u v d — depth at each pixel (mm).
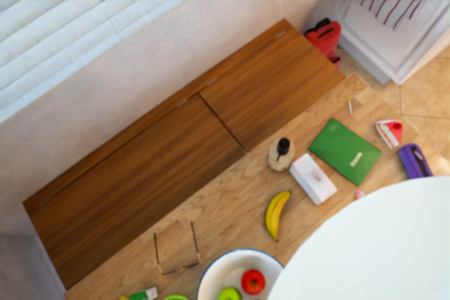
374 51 1821
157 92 1403
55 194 1378
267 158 1048
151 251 977
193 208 1011
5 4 613
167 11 908
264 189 1015
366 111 1077
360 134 1052
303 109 1420
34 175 1287
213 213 1002
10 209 1361
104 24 846
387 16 1478
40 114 1050
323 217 973
